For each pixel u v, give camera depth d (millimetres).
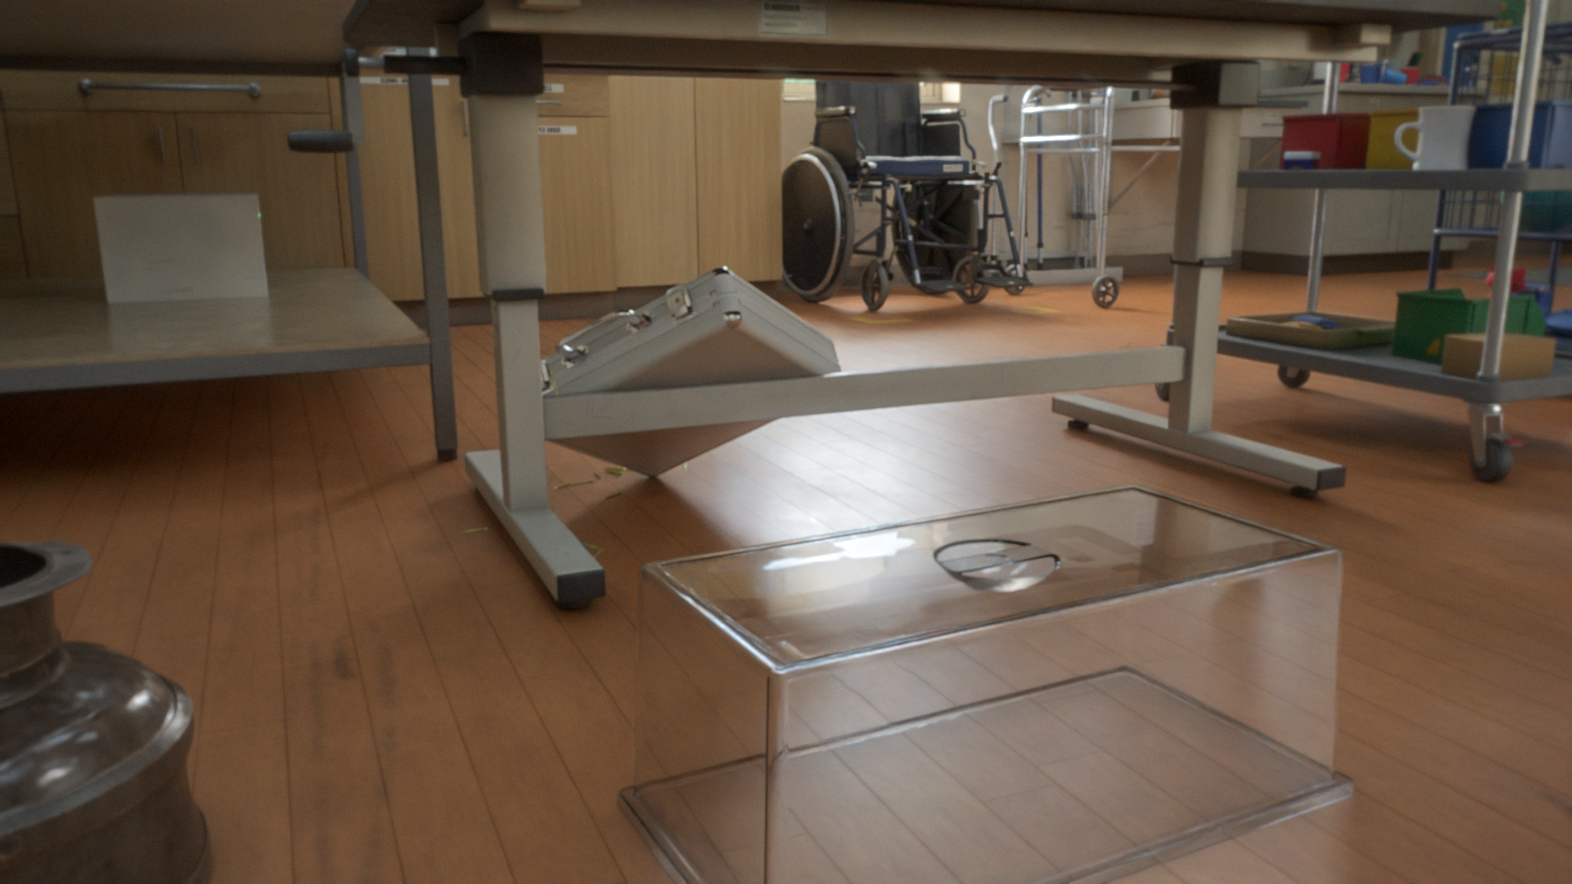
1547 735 1105
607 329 1725
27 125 3495
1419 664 1265
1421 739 1099
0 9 2377
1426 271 6031
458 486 2014
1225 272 6058
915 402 1893
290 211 3821
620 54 1736
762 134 4523
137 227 2733
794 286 4837
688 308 1662
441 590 1511
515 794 1013
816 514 1834
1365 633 1350
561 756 1079
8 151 3491
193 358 1994
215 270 2815
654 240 4441
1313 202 5743
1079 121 5512
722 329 1637
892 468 2115
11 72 3453
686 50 1773
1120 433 2382
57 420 2585
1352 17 1654
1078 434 2375
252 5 2347
